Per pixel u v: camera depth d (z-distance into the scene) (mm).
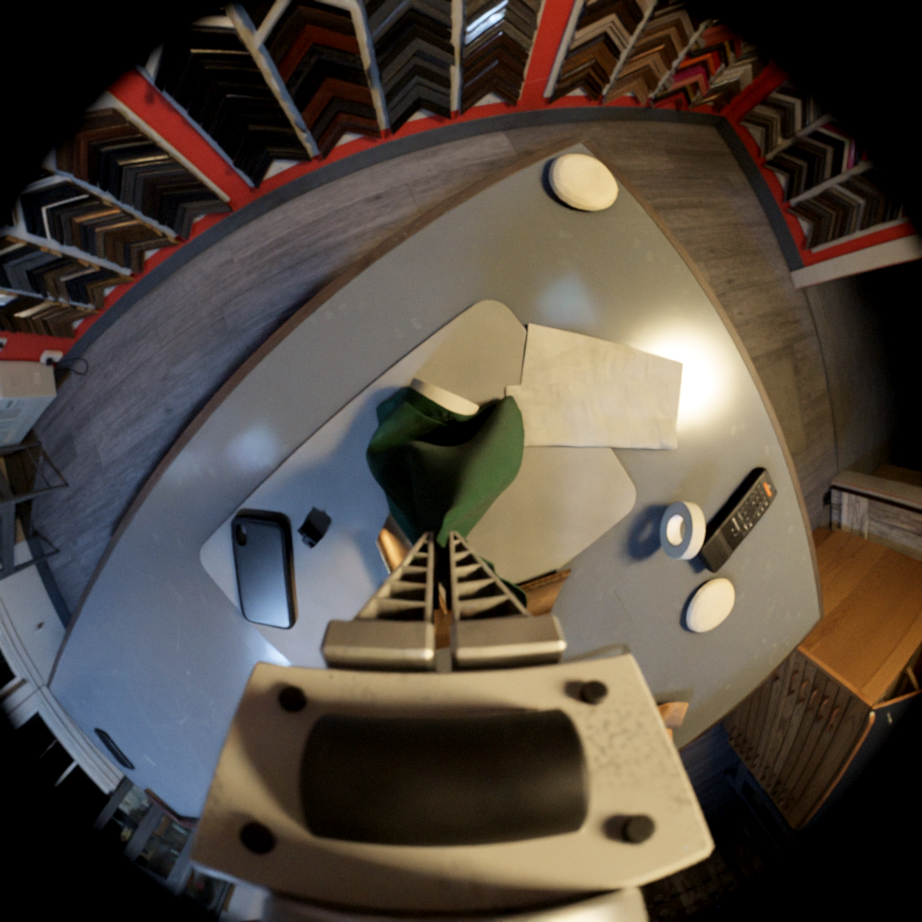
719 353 407
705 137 1072
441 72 677
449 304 393
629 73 722
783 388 1265
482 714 62
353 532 424
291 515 419
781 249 1165
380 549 396
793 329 1233
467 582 110
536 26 501
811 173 709
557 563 437
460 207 374
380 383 400
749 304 1216
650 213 377
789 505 445
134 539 425
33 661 909
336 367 400
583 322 399
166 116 432
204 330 1183
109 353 1166
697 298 396
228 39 288
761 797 1144
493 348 397
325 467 412
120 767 536
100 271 781
